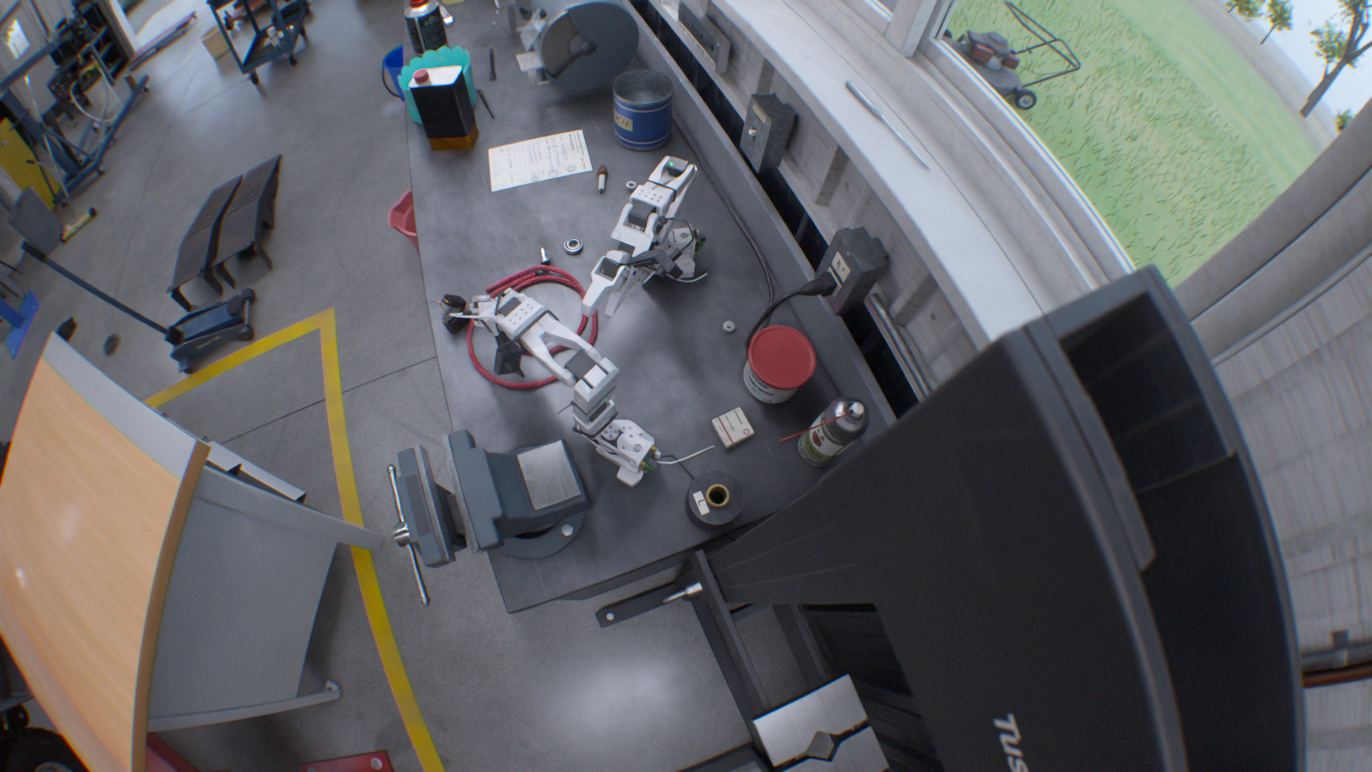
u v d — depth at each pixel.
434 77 0.892
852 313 0.844
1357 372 0.152
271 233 1.974
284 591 1.027
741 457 0.842
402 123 2.293
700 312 0.938
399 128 2.277
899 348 0.690
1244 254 0.264
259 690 0.898
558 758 1.336
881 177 0.499
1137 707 0.083
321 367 1.749
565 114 1.121
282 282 1.877
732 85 0.905
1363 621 0.129
